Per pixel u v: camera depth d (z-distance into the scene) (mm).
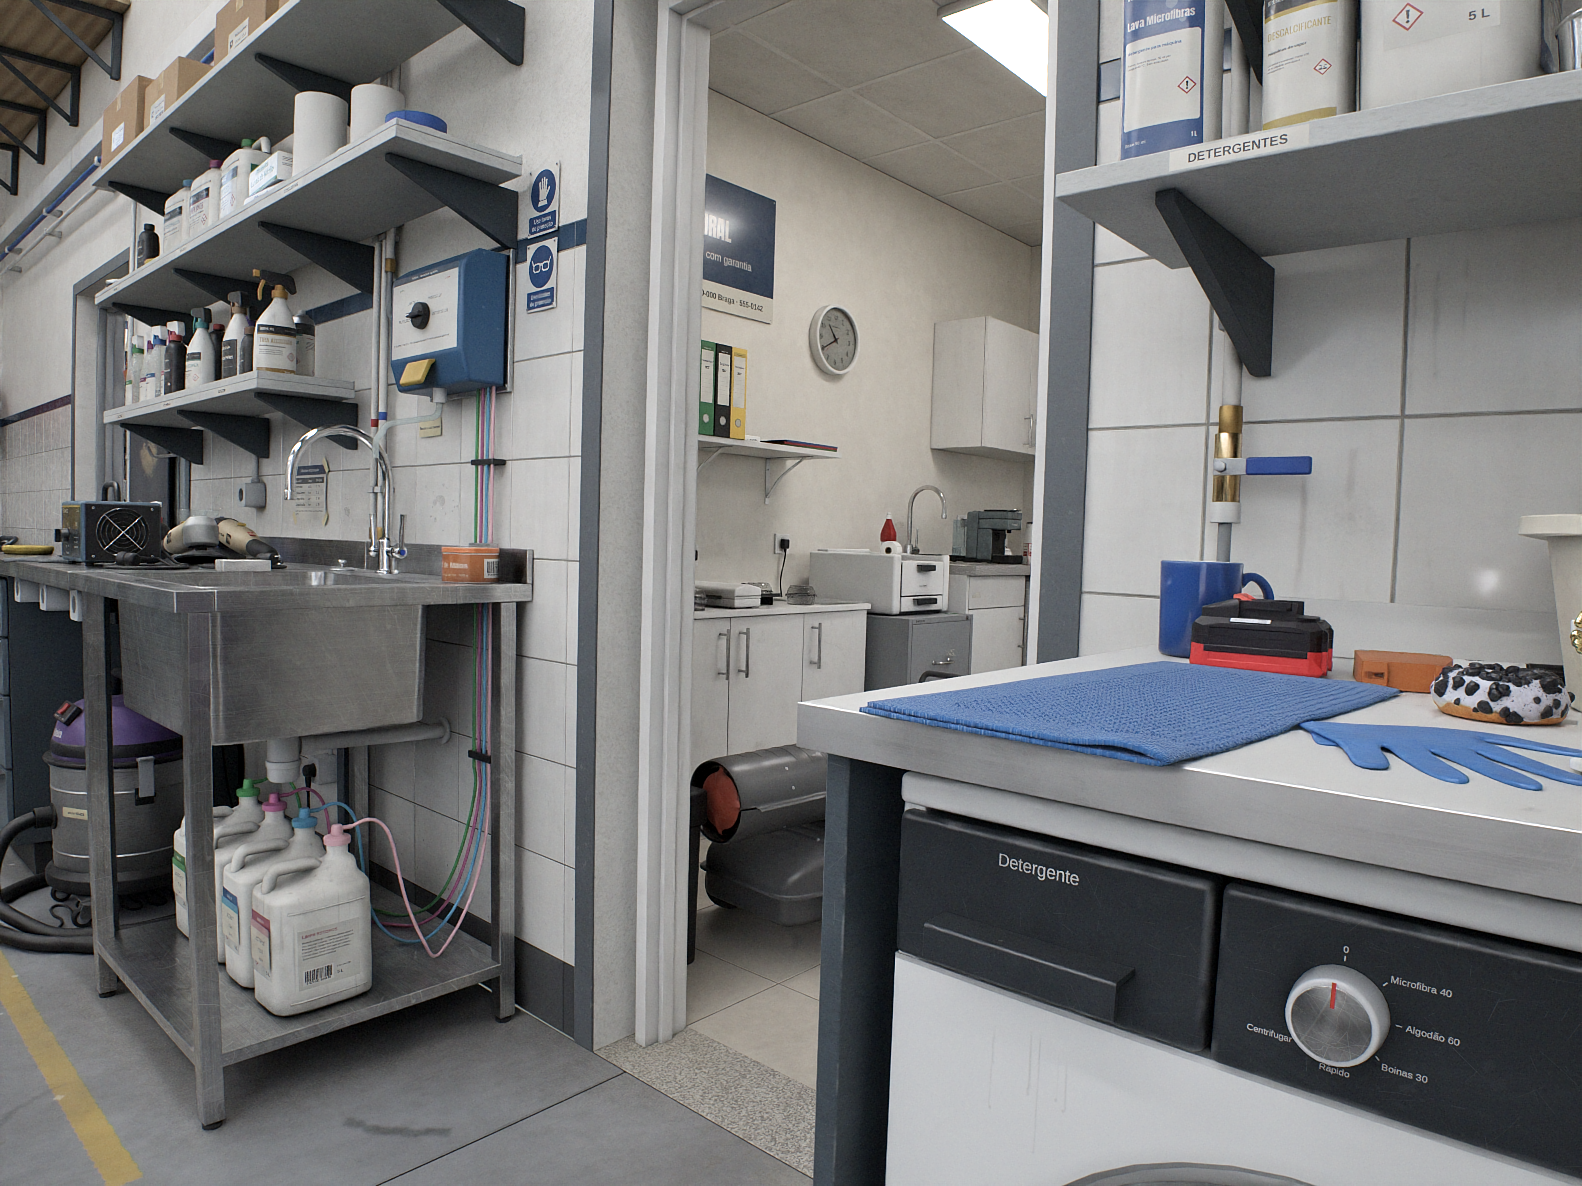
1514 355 920
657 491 1874
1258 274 1019
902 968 686
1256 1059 523
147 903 2533
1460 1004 459
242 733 1666
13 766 2611
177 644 1688
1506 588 931
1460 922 463
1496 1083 449
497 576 1979
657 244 1848
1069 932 596
